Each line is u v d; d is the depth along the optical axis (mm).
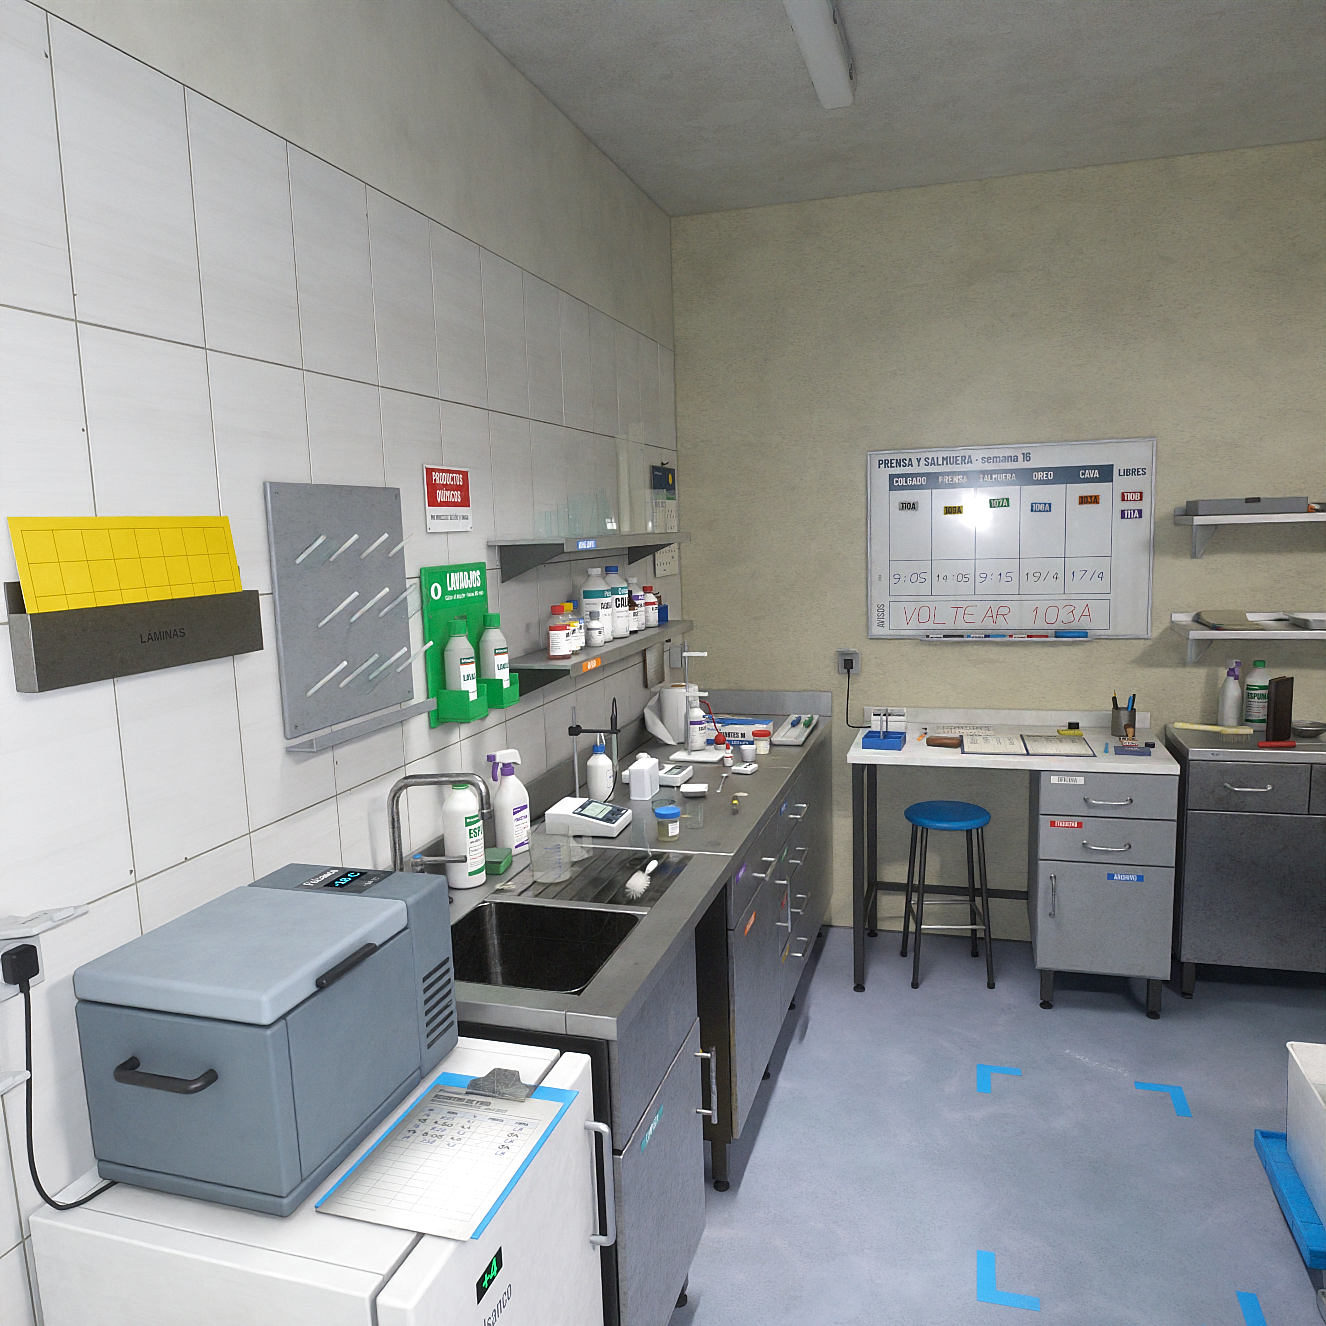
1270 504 3278
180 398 1533
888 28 2493
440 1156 1341
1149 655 3697
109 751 1412
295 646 1781
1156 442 3573
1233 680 3504
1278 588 3543
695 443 4080
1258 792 3266
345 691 1925
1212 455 3545
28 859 1290
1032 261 3626
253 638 1642
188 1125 1242
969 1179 2557
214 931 1375
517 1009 1663
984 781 3934
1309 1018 3294
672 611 4067
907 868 4071
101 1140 1291
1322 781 3206
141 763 1467
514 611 2666
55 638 1284
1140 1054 3118
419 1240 1206
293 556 1773
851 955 3915
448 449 2323
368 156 2002
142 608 1420
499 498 2576
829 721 3985
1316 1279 2170
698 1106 2113
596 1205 1628
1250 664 3603
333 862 1916
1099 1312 2108
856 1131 2779
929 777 3995
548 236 2854
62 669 1294
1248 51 2663
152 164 1473
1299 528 3497
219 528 1611
